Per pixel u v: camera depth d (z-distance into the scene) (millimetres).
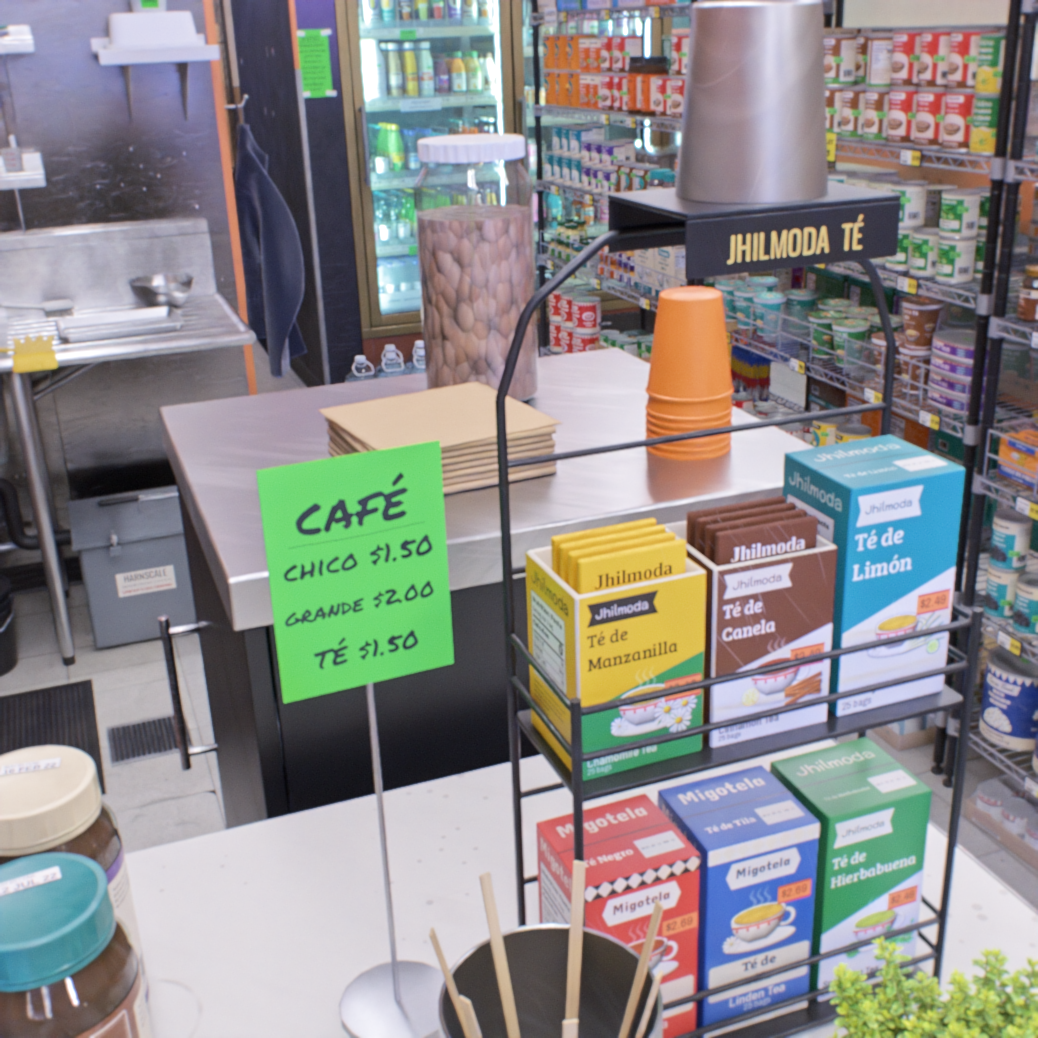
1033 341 2357
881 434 717
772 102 547
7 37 3503
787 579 629
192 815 2856
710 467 1129
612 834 691
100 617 3597
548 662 638
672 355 1127
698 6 555
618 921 666
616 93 3907
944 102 2559
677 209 552
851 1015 533
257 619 953
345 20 5326
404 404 1190
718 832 689
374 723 689
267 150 6317
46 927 577
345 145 5504
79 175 3693
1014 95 2414
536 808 955
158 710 3309
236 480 1143
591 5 3977
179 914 854
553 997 638
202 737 3174
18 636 3754
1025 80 2288
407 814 954
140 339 3351
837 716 674
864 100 2801
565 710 626
